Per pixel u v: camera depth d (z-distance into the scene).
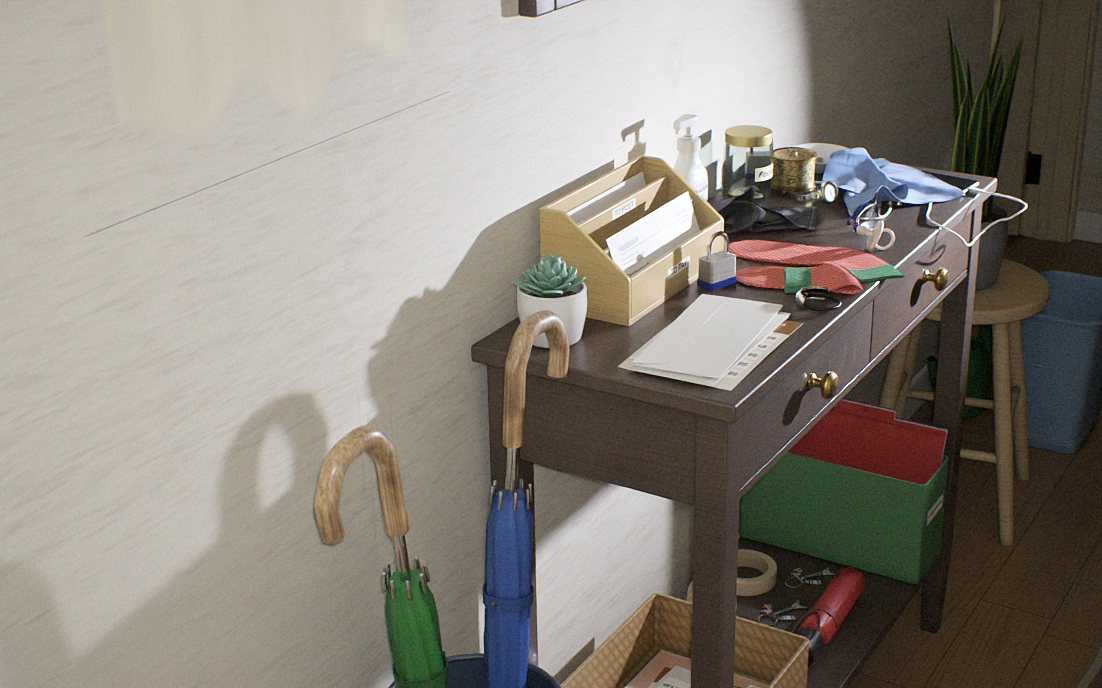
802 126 2.700
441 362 1.874
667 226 2.061
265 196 1.551
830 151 2.559
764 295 2.031
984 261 2.933
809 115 2.718
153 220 1.426
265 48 1.511
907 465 2.617
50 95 1.300
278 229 1.577
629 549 2.417
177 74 1.418
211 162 1.477
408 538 1.882
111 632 1.478
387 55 1.676
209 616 1.595
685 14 2.250
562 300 1.852
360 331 1.725
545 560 2.189
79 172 1.342
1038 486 3.230
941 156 3.402
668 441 1.819
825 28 2.707
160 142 1.416
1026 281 3.008
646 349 1.852
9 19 1.251
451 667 1.896
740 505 2.700
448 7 1.755
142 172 1.404
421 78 1.736
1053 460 3.333
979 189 2.398
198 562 1.565
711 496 1.806
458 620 2.017
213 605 1.597
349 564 1.788
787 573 2.613
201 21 1.431
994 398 2.964
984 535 3.054
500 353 1.878
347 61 1.621
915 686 2.610
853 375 2.114
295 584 1.708
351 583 1.798
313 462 1.696
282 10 1.521
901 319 2.249
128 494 1.463
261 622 1.669
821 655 2.398
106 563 1.455
